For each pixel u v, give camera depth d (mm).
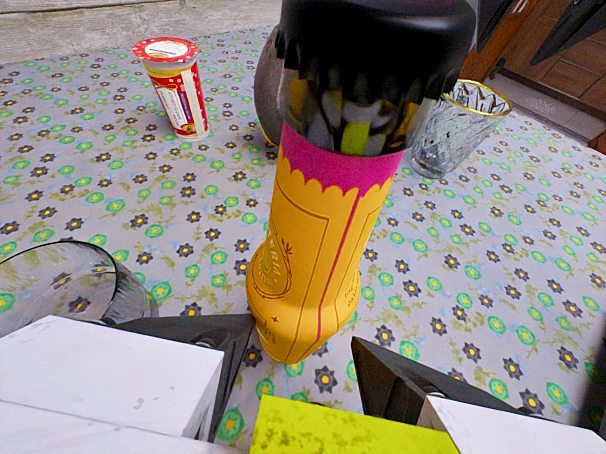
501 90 2656
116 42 492
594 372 225
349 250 60
